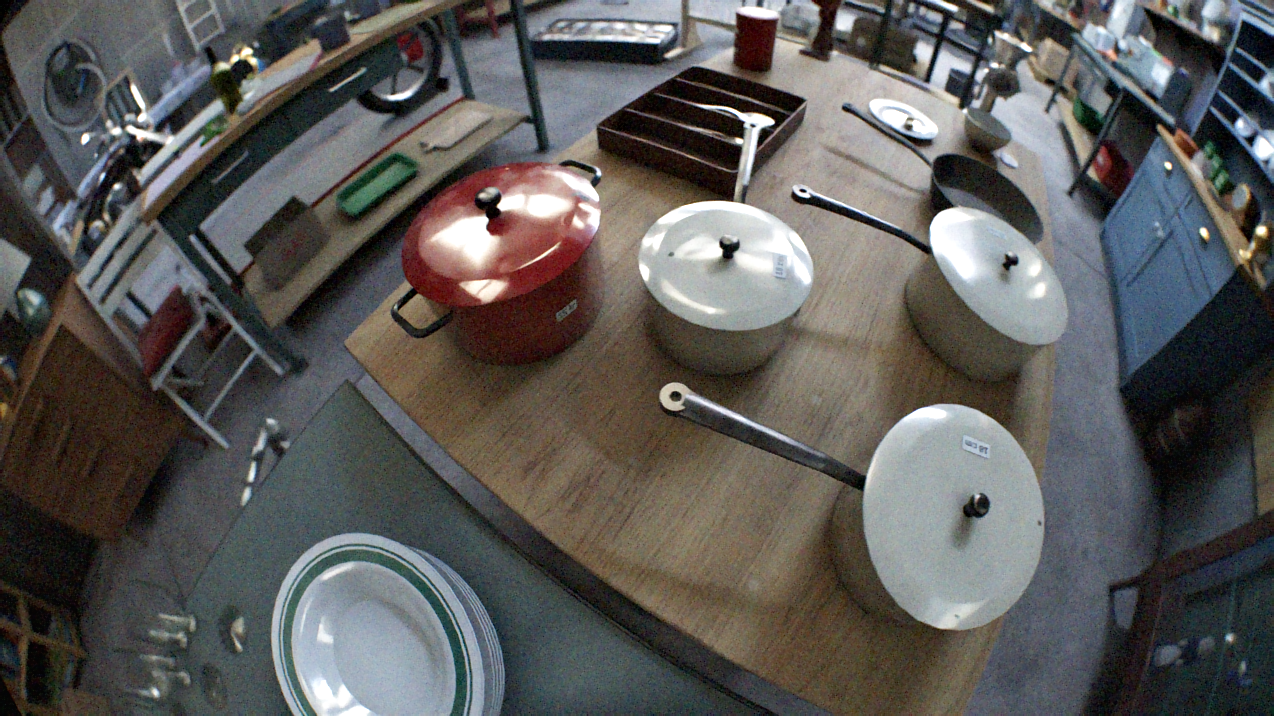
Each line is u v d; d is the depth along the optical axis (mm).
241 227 1618
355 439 449
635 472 400
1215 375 743
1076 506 997
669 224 439
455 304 362
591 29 2641
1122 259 1401
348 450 441
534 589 370
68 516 511
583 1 3563
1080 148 1958
